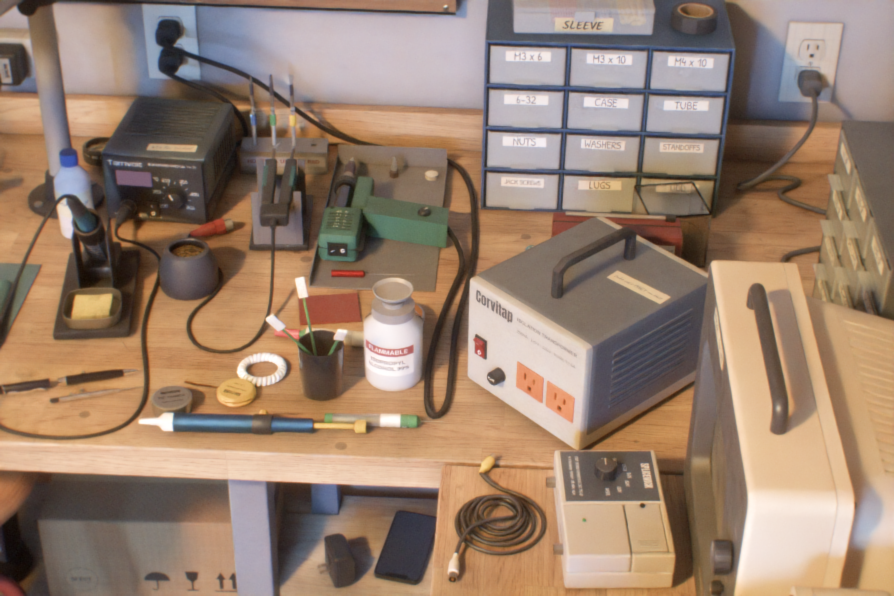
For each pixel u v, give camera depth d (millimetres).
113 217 1962
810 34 2045
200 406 1660
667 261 1663
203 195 1930
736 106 2112
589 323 1564
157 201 1939
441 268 1894
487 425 1643
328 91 2125
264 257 1906
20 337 1757
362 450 1605
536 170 1976
